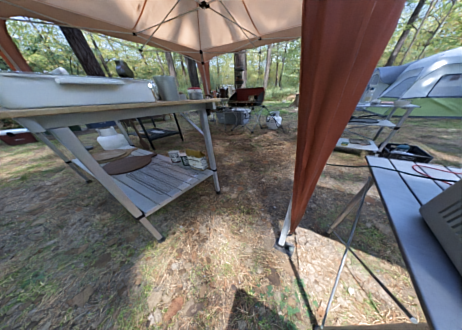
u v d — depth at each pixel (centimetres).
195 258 65.8
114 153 121.0
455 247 17.0
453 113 348.3
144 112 47.1
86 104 33.8
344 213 60.8
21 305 52.4
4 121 510.9
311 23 22.1
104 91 35.5
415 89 366.5
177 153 100.0
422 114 367.4
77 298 53.7
